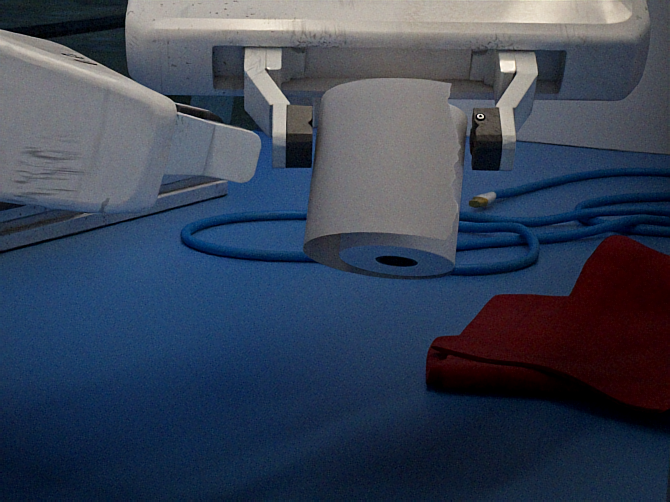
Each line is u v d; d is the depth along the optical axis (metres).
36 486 0.629
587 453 0.661
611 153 1.382
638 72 0.647
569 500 0.609
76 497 0.618
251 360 0.800
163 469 0.649
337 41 0.639
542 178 1.273
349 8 0.647
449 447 0.673
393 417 0.713
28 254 1.023
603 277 0.844
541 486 0.625
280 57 0.639
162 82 0.657
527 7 0.646
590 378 0.719
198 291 0.934
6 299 0.914
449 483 0.631
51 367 0.787
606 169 1.272
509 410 0.719
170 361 0.798
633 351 0.766
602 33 0.635
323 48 0.651
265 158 1.370
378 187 0.585
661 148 1.371
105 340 0.834
